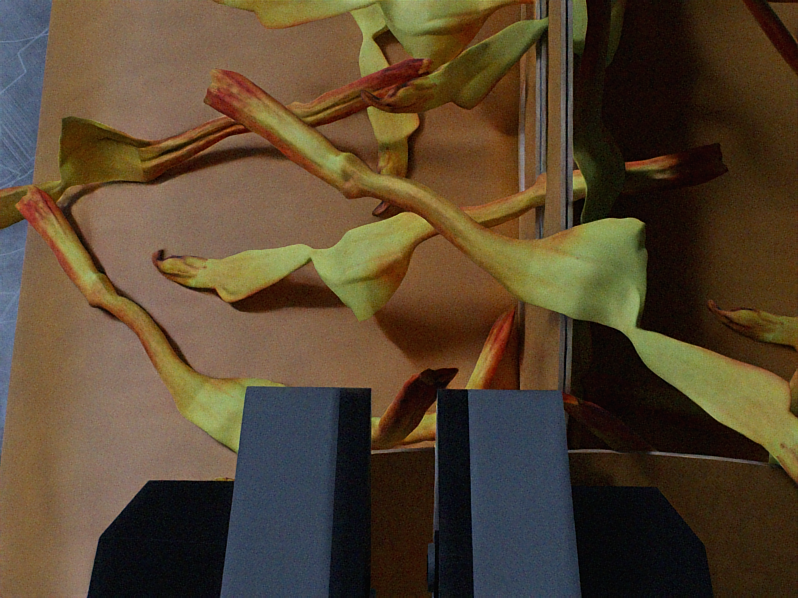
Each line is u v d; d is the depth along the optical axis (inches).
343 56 12.58
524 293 8.84
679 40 12.62
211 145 12.34
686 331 11.77
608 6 10.16
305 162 9.34
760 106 12.51
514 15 12.62
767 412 8.37
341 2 11.95
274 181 12.28
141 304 12.15
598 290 8.64
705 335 11.78
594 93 10.23
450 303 11.79
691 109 12.42
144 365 11.96
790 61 11.62
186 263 12.05
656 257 11.96
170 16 12.99
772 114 12.50
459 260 11.91
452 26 11.80
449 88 11.21
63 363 12.20
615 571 4.58
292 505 4.49
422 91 11.10
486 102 12.36
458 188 12.11
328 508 4.48
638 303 8.59
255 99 9.51
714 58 12.60
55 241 12.37
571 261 8.68
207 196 12.34
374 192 9.14
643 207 12.09
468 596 4.26
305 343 11.78
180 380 11.73
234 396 11.55
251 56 12.70
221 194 12.33
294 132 9.38
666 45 12.59
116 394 11.93
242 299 11.98
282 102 12.51
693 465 8.73
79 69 13.16
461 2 11.84
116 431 11.83
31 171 17.89
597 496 4.79
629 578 4.56
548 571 4.32
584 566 4.59
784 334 11.81
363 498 4.51
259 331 11.87
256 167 12.35
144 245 12.32
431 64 11.80
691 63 12.56
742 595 9.02
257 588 4.27
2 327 17.28
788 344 11.81
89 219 12.56
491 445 4.67
